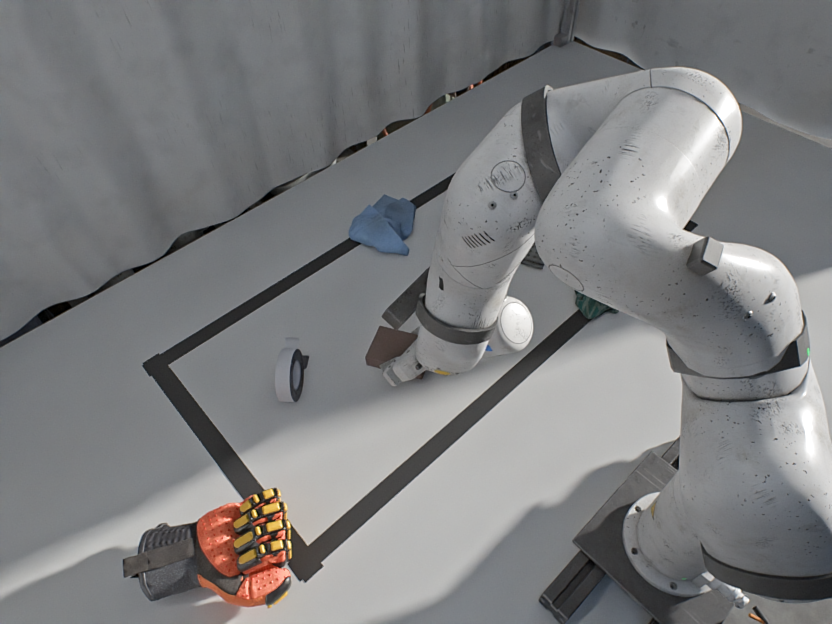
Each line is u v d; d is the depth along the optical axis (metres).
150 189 1.049
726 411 0.384
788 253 1.075
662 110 0.348
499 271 0.491
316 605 0.719
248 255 1.115
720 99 0.352
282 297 1.044
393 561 0.750
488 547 0.757
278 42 1.039
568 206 0.330
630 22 1.491
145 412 0.902
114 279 1.445
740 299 0.316
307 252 1.115
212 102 1.015
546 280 1.051
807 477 0.346
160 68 0.918
